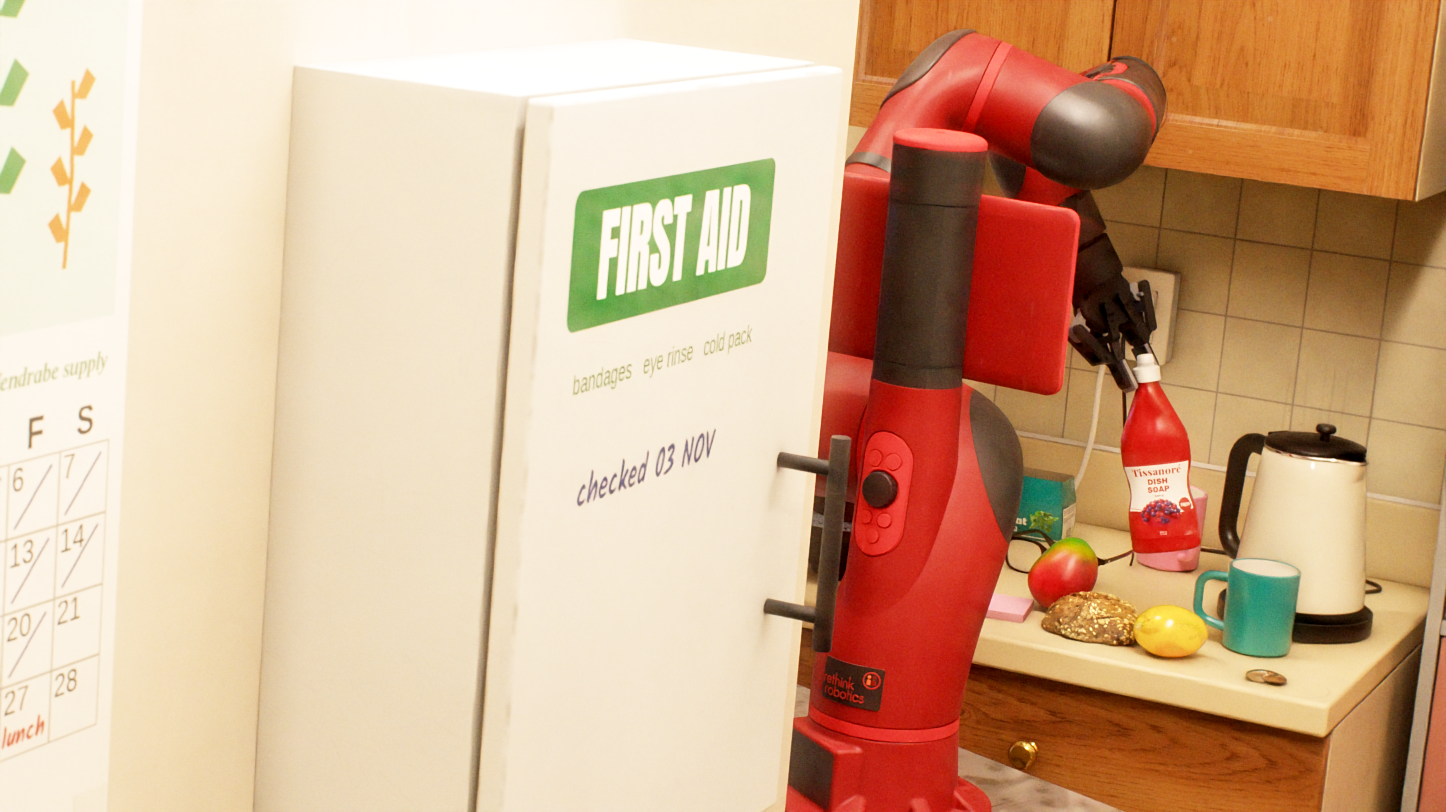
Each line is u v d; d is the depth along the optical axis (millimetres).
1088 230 3317
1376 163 3398
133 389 1418
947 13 3602
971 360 2593
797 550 1807
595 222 1495
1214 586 3647
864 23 3653
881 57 3651
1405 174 3386
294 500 1535
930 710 2608
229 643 1529
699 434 1650
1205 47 3468
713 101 1598
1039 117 2872
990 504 2616
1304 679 3275
